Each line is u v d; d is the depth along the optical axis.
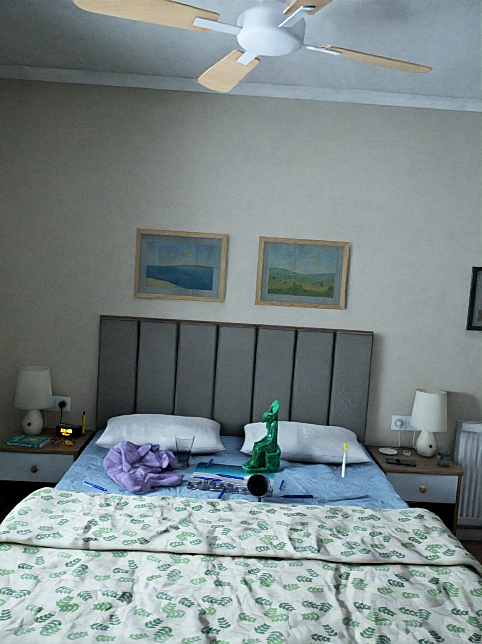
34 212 3.171
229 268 3.223
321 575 1.753
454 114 3.170
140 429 2.810
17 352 3.242
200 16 1.567
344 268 3.218
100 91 3.118
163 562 1.772
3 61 3.001
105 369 3.194
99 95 3.119
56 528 1.900
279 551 1.845
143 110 3.132
